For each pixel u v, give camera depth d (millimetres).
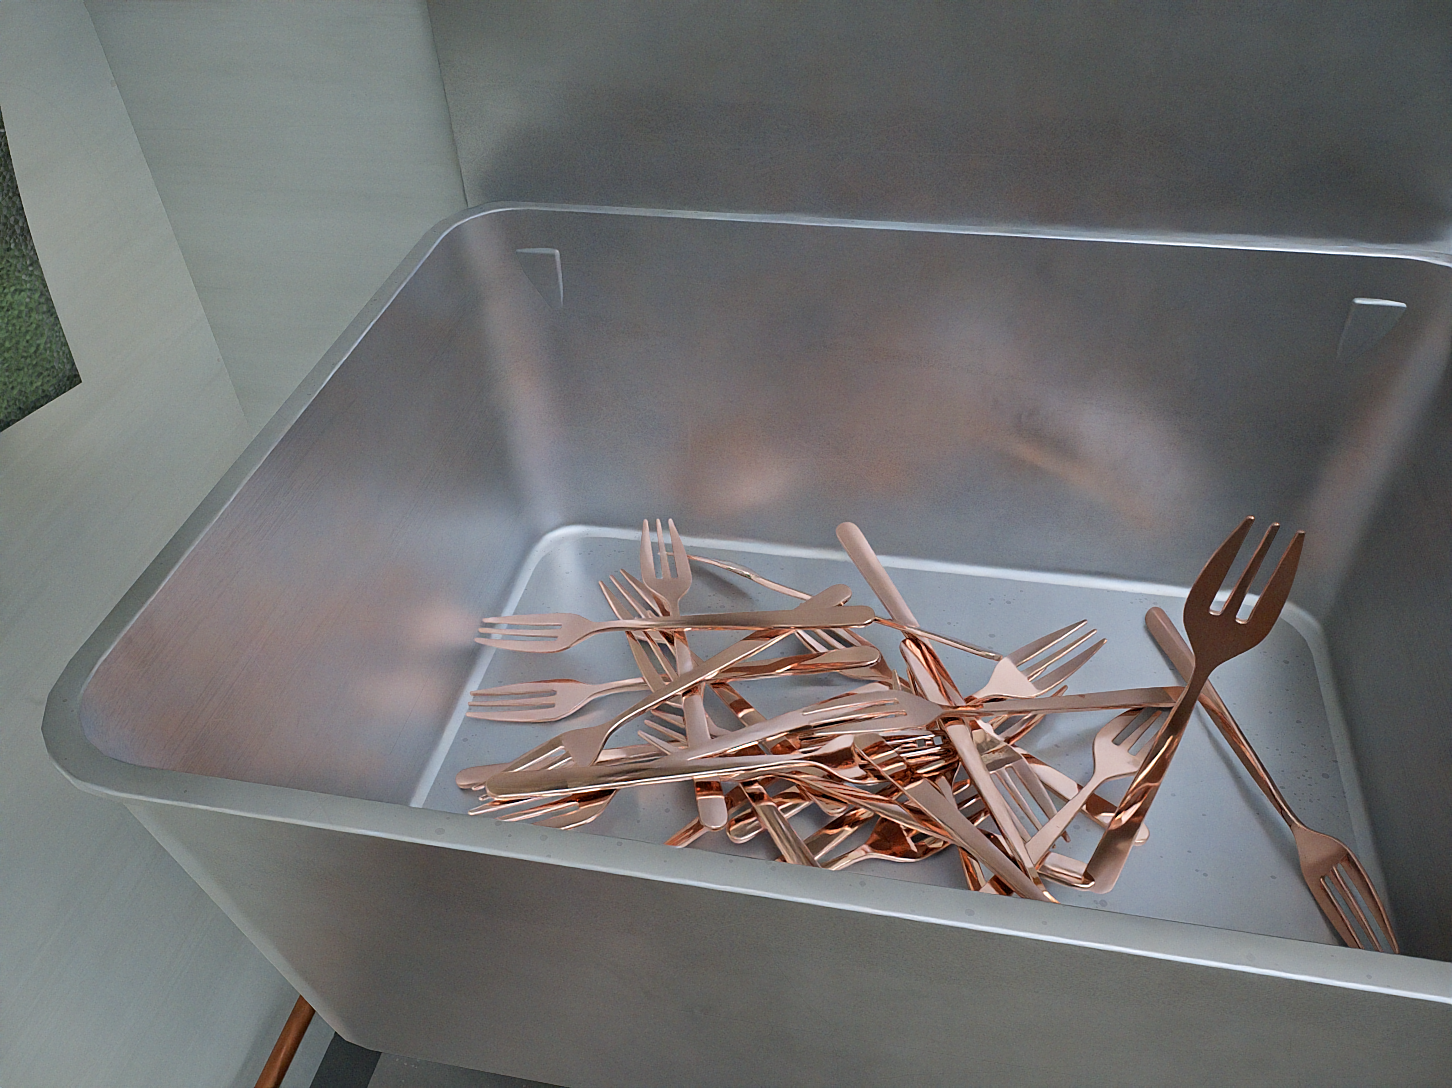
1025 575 614
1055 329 532
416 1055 430
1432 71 439
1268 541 325
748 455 607
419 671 525
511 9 492
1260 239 494
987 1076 339
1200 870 481
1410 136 456
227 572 390
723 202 531
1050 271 516
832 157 507
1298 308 504
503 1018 383
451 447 547
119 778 304
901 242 521
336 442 451
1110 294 517
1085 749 529
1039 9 452
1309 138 464
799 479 610
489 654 587
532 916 319
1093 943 259
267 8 524
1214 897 471
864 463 596
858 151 503
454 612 557
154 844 654
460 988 370
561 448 627
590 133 522
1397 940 451
